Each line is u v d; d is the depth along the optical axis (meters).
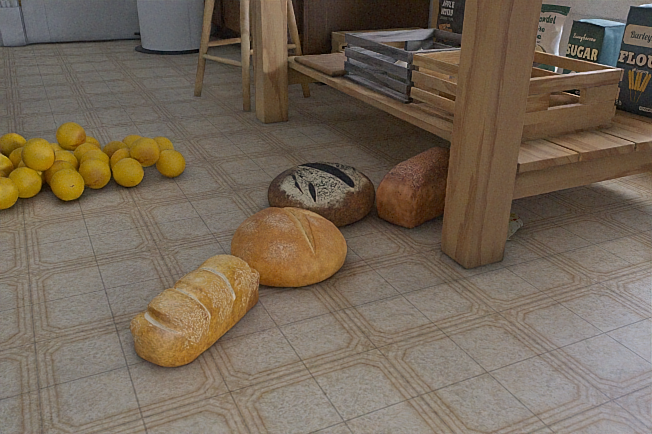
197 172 1.625
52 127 1.982
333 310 1.031
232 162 1.701
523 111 1.072
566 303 1.061
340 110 2.228
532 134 1.242
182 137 1.905
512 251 1.235
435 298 1.070
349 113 2.192
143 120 2.073
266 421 0.794
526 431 0.784
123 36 3.607
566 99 1.326
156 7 3.118
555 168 1.195
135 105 2.253
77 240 1.256
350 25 2.554
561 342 0.958
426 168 1.301
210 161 1.706
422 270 1.159
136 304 1.041
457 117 1.109
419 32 1.823
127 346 0.935
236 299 0.963
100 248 1.225
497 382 0.870
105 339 0.951
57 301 1.047
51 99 2.314
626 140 1.255
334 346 0.940
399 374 0.882
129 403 0.822
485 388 0.858
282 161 1.714
